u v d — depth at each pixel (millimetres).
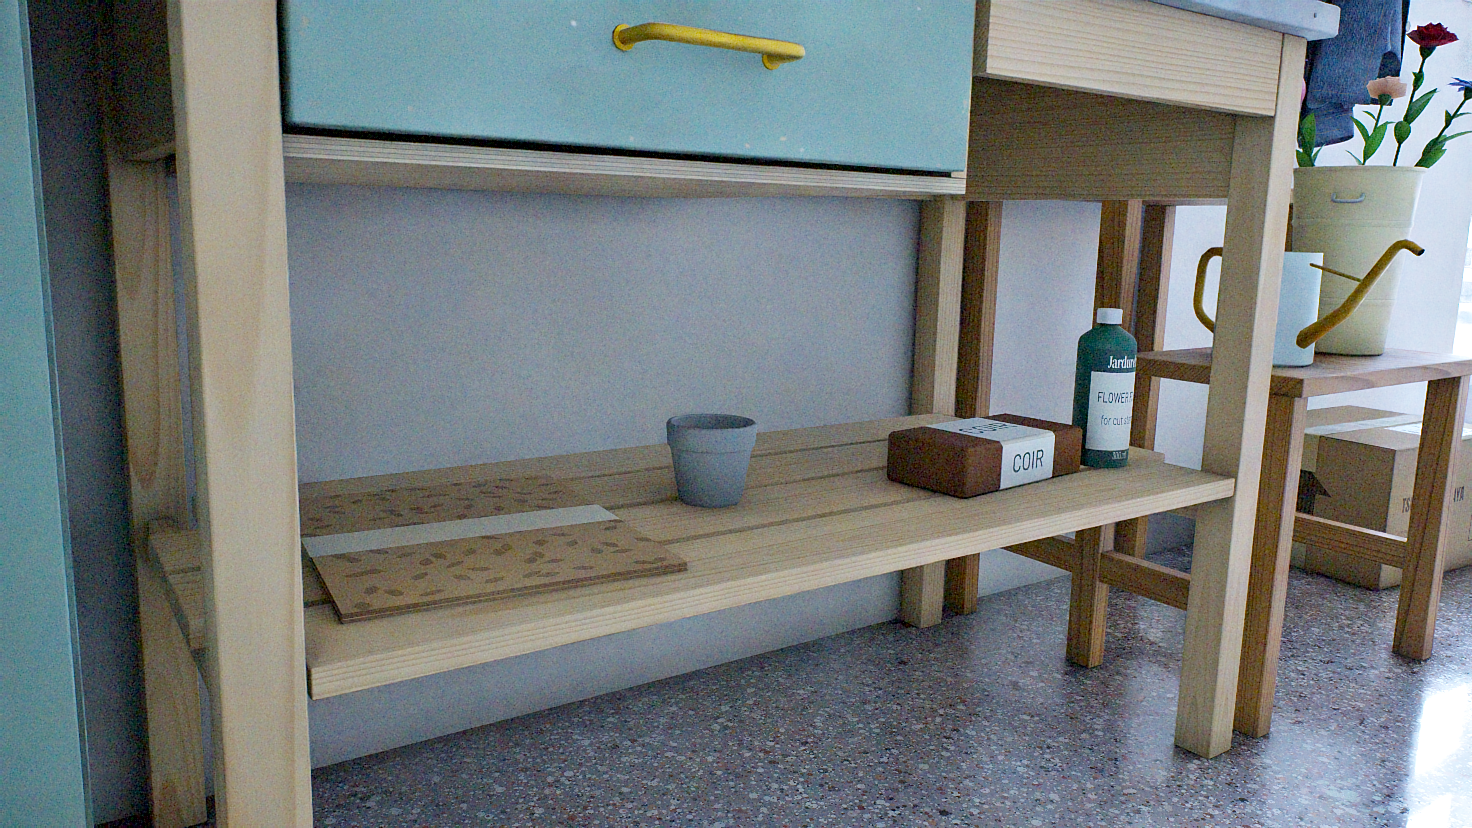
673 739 1179
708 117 674
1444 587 1769
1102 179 1233
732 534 860
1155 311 1748
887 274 1453
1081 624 1405
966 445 992
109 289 929
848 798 1066
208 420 535
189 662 966
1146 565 1327
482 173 689
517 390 1165
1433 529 1428
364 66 550
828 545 837
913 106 771
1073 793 1087
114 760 988
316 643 620
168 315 914
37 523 493
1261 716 1212
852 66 734
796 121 713
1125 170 1207
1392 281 1349
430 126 574
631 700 1273
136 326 902
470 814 1020
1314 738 1220
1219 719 1162
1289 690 1349
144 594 936
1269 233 1074
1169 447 1906
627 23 632
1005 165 1350
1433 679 1394
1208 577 1147
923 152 784
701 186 820
